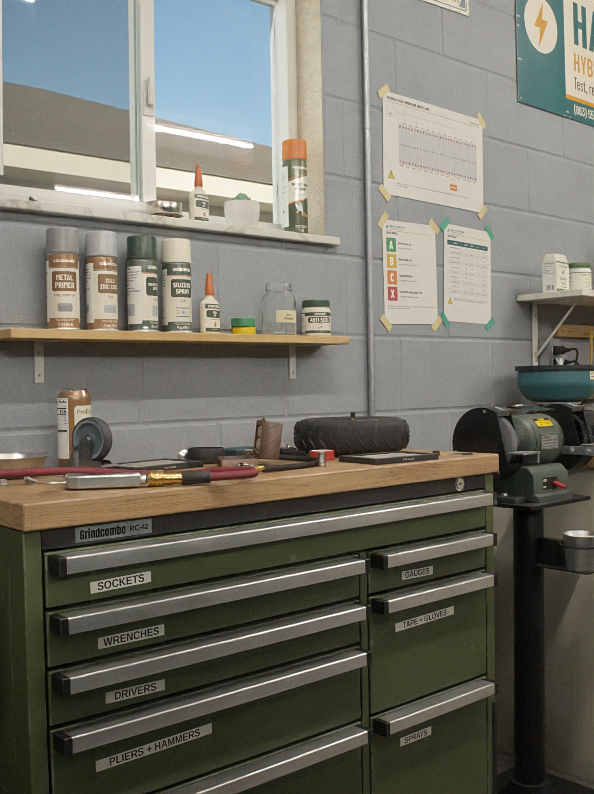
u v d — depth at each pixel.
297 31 2.371
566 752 2.496
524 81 2.861
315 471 1.652
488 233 2.741
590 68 3.116
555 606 2.516
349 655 1.657
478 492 1.936
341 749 1.629
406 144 2.504
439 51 2.600
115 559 1.330
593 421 2.597
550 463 2.302
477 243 2.707
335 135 2.332
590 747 2.439
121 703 1.374
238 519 1.522
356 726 1.696
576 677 2.469
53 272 1.750
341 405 2.345
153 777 1.411
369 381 2.394
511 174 2.822
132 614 1.349
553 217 2.976
